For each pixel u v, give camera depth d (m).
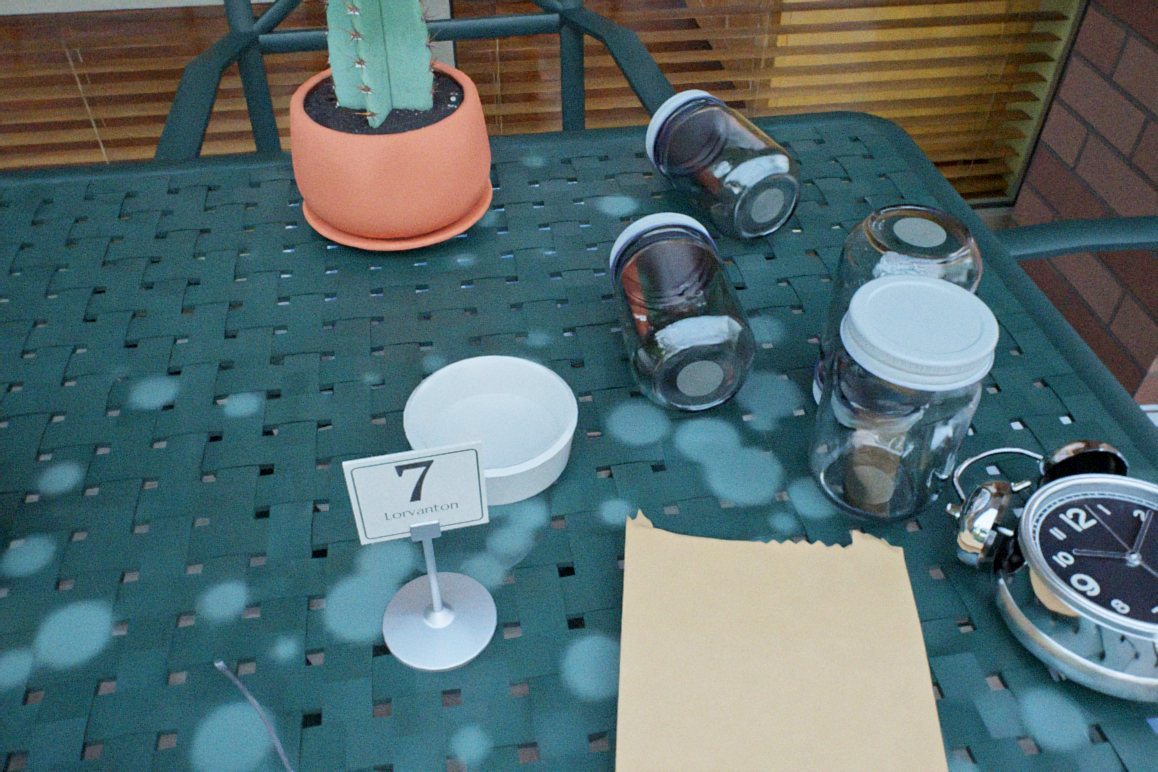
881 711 0.450
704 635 0.477
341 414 0.618
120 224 0.778
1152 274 1.522
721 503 1.508
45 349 0.664
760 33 1.831
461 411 0.607
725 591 0.499
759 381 0.641
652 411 0.619
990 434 0.609
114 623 0.507
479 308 0.701
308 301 0.705
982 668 0.488
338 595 0.514
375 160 0.683
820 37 2.028
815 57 2.058
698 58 1.847
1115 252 1.603
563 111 1.370
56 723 0.461
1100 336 1.661
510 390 0.617
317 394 0.632
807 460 0.592
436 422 0.599
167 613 0.508
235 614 0.508
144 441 0.600
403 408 0.622
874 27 1.857
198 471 0.582
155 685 0.478
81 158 1.806
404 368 0.651
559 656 0.490
